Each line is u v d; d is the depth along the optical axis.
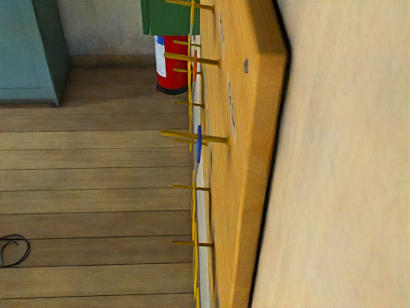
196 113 2.027
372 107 0.130
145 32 1.206
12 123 2.769
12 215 2.293
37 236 2.209
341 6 0.153
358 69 0.139
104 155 2.596
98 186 2.436
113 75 3.126
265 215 0.308
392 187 0.118
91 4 2.884
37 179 2.462
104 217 2.295
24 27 2.482
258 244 0.340
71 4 2.878
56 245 2.176
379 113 0.125
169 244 2.192
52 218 2.285
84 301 1.982
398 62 0.113
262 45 0.223
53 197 2.378
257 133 0.252
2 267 2.086
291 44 0.225
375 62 0.127
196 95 1.974
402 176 0.112
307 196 0.201
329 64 0.167
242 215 0.300
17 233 2.219
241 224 0.307
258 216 0.301
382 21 0.122
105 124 2.778
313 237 0.192
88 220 2.281
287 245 0.242
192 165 2.555
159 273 2.083
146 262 2.121
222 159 0.423
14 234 2.205
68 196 2.385
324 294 0.178
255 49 0.222
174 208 2.343
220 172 0.450
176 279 2.064
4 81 2.719
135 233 2.232
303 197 0.207
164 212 2.324
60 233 2.224
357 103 0.141
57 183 2.445
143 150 2.629
